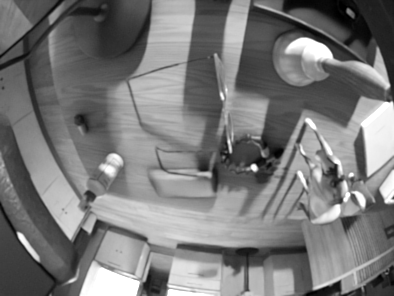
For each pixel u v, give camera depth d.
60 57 0.193
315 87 0.189
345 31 0.119
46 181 1.310
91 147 0.319
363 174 0.268
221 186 0.338
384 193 0.253
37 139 1.150
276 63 0.176
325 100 0.197
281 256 2.219
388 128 0.176
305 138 0.242
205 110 0.239
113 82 0.224
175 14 0.158
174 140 0.280
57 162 1.534
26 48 0.675
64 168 1.665
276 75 0.192
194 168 0.315
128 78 0.213
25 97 0.880
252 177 0.311
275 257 2.216
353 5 0.075
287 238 2.028
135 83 0.223
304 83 0.182
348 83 0.080
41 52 0.766
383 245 0.657
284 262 2.121
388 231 0.747
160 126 0.266
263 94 0.211
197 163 0.306
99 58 0.190
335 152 0.248
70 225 1.679
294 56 0.144
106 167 0.284
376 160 0.227
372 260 0.597
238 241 2.168
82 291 1.447
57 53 0.187
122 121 0.268
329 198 0.144
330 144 0.240
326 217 0.176
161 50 0.190
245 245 2.253
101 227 2.729
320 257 1.133
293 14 0.132
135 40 0.175
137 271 2.030
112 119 0.268
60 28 0.156
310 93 0.196
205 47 0.183
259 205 0.366
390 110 0.154
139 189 0.385
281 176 0.300
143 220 2.102
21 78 0.750
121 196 0.421
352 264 0.677
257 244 2.203
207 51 0.186
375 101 0.167
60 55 0.191
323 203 0.170
